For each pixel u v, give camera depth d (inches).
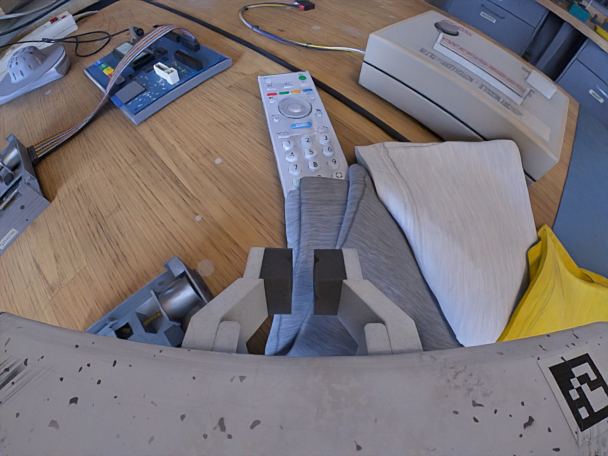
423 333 6.01
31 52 9.46
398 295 5.71
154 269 7.16
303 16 13.63
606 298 5.80
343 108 10.08
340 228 6.32
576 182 9.46
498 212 7.05
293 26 12.97
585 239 8.18
